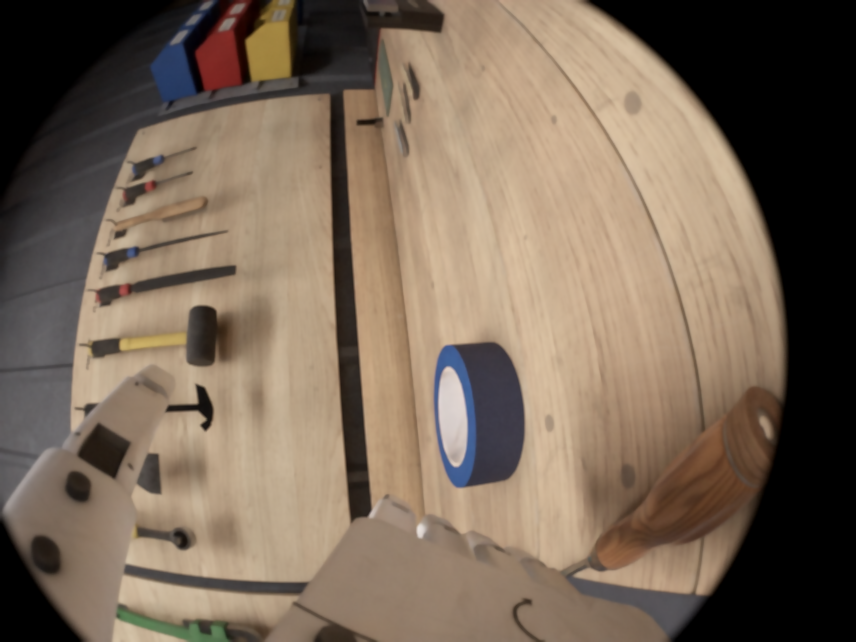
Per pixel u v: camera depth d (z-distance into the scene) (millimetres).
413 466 637
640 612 52
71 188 784
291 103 841
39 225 744
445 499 471
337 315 734
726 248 72
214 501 590
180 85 798
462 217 341
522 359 249
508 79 193
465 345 285
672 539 75
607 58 97
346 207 800
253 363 659
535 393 229
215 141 792
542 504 215
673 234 98
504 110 213
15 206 751
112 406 62
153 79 935
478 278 319
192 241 712
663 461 110
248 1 736
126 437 56
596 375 161
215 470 605
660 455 113
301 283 704
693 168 77
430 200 452
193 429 619
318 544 588
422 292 546
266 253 715
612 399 148
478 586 54
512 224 239
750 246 61
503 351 273
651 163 99
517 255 239
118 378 627
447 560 61
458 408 339
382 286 717
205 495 591
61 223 732
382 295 712
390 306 708
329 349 676
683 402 101
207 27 763
